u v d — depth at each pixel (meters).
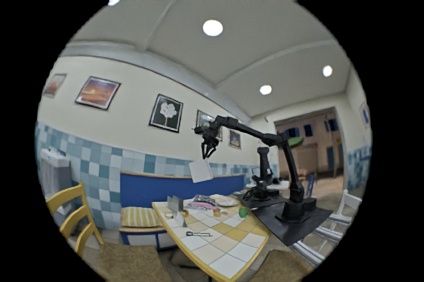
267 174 0.548
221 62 1.538
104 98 0.739
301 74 1.104
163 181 1.155
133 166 0.966
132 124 1.023
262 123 3.122
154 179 1.084
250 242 0.206
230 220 0.413
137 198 0.882
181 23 0.704
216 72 1.818
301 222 0.166
